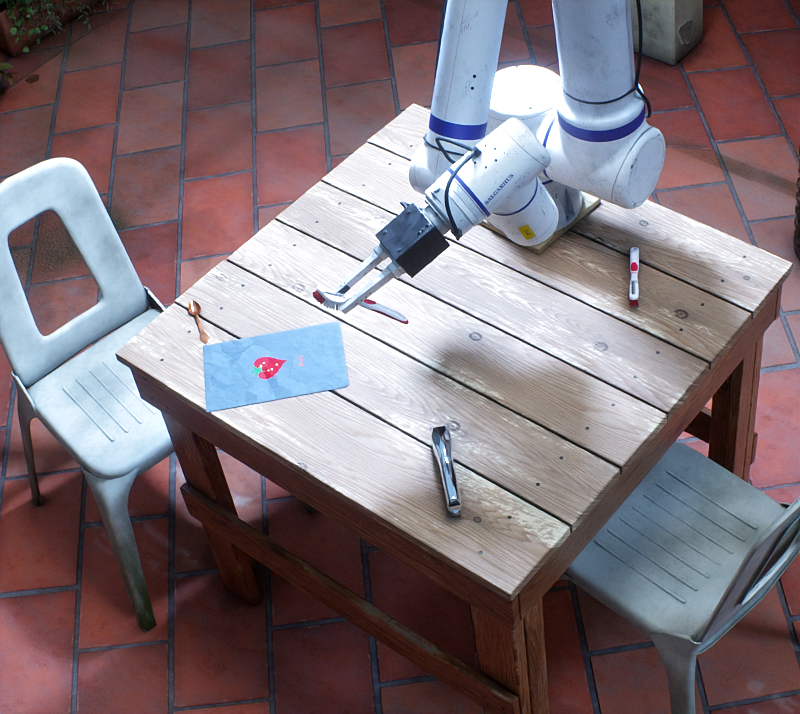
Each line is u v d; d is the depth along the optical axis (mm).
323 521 3343
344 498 2377
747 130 4151
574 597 3117
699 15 4400
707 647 2510
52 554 3366
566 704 2930
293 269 2764
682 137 4159
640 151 2470
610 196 2514
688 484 2747
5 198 2974
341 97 4489
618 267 2662
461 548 2266
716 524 2676
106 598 3259
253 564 3256
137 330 3230
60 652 3166
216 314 2704
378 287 2278
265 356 2610
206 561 3301
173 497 3450
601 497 2321
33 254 4152
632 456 2355
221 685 3062
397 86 4494
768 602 3035
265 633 3145
